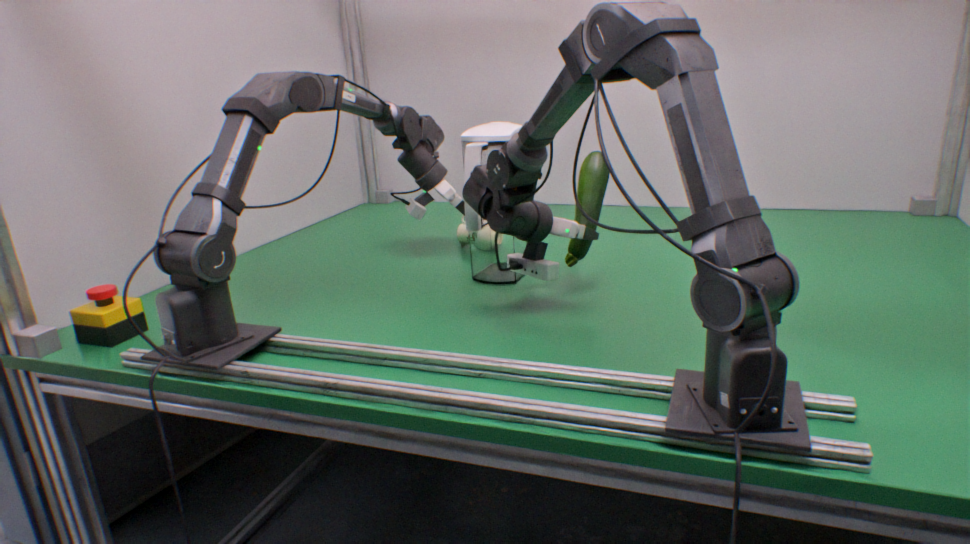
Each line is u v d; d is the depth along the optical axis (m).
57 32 0.997
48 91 0.989
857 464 0.575
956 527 0.569
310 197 1.616
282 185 1.512
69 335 1.000
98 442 1.721
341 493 1.855
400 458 2.004
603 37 0.637
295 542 1.674
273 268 1.282
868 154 1.414
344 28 1.698
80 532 1.045
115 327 0.947
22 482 1.659
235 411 0.838
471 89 1.674
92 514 1.058
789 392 0.664
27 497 1.673
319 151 1.640
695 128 0.590
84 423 1.684
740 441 0.595
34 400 0.973
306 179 1.596
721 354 0.609
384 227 1.559
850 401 0.657
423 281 1.153
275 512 1.492
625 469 0.656
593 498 1.772
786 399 0.652
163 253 0.825
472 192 0.947
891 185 1.418
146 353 0.852
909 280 1.023
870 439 0.624
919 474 0.571
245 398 0.800
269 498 1.504
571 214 1.578
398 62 1.719
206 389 0.819
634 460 0.638
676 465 0.623
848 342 0.826
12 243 0.915
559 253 1.270
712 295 0.593
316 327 0.974
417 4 1.651
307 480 1.601
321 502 1.822
